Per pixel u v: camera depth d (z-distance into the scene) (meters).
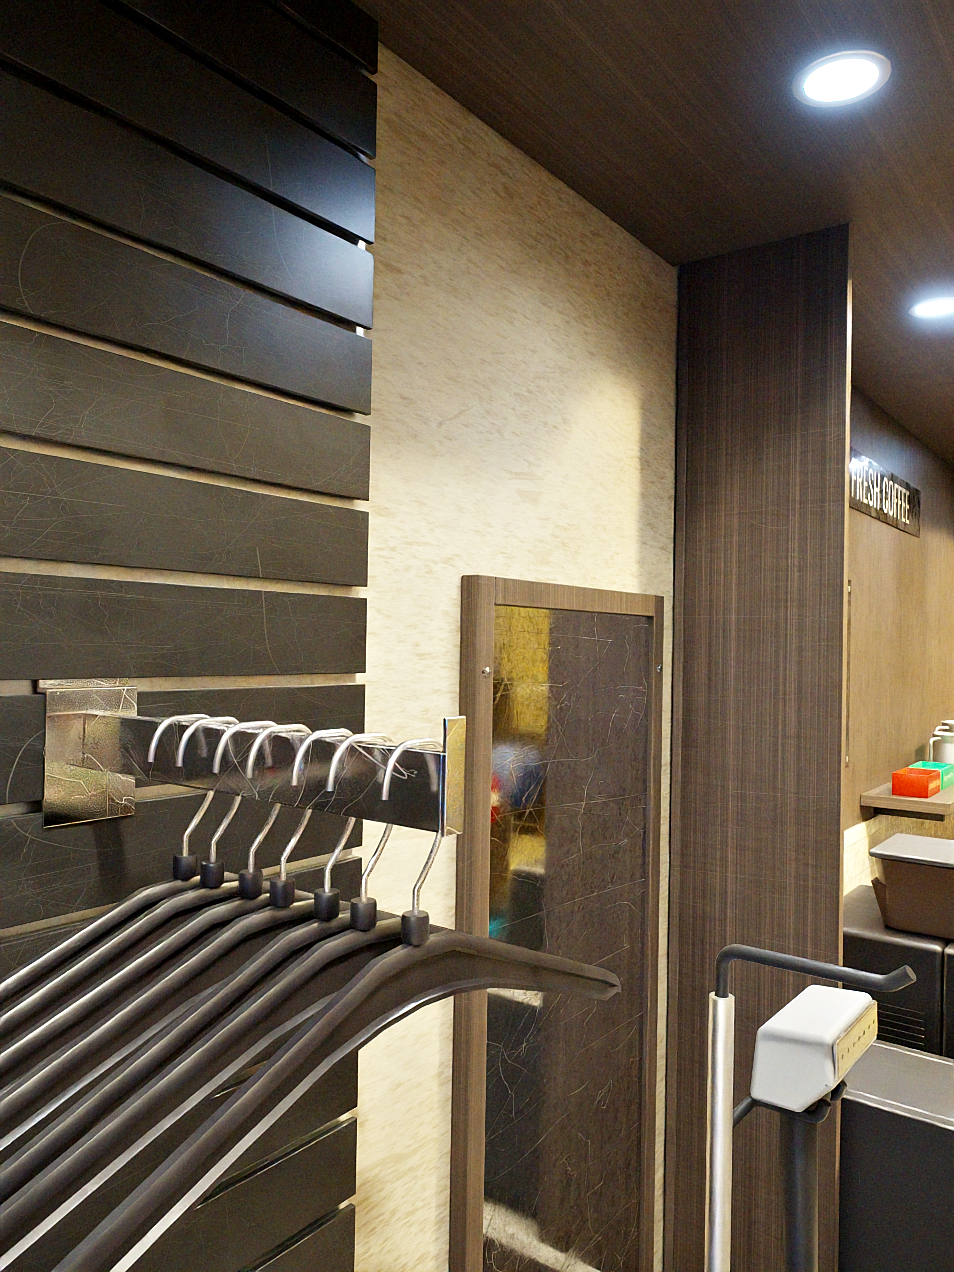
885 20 0.814
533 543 1.074
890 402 2.175
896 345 1.769
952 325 1.656
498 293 1.015
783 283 1.271
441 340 0.938
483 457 0.996
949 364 1.880
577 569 1.152
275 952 0.445
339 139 0.797
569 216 1.130
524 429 1.057
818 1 0.792
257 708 0.726
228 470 0.702
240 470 0.711
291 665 0.753
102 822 0.622
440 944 0.450
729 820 1.303
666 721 1.354
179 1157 0.331
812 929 1.231
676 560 1.359
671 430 1.360
